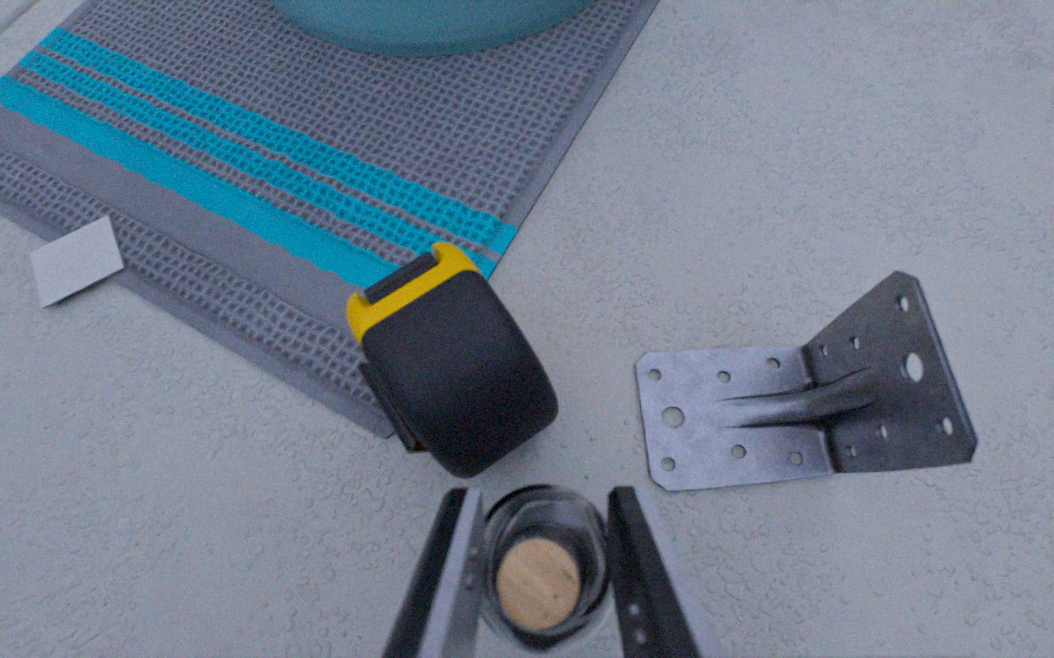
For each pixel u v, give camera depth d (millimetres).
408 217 241
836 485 189
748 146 245
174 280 238
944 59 254
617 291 223
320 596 189
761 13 274
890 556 180
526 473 199
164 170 262
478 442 148
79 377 228
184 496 206
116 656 187
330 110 268
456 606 83
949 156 235
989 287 211
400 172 251
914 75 252
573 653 177
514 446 162
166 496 206
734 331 213
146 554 199
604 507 192
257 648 184
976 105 243
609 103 260
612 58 266
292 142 263
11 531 206
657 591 81
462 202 242
